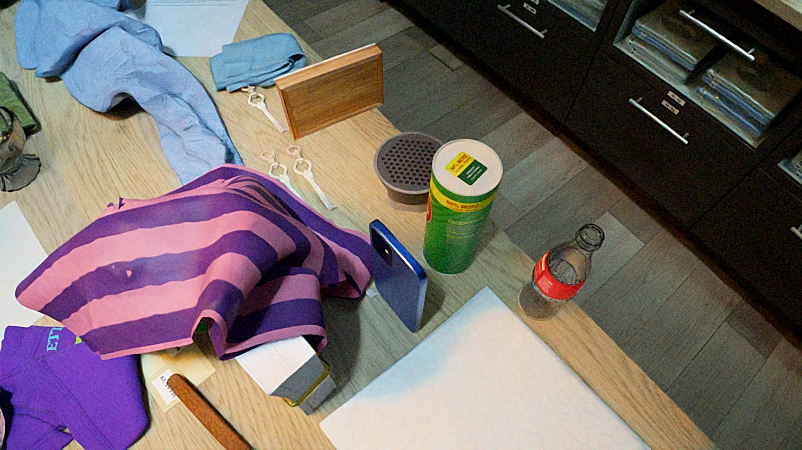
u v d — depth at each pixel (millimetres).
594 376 498
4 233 567
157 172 621
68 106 683
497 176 412
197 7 809
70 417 440
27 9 753
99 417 442
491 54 1881
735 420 1335
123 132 657
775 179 1205
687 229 1632
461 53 2126
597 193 1746
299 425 467
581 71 1557
